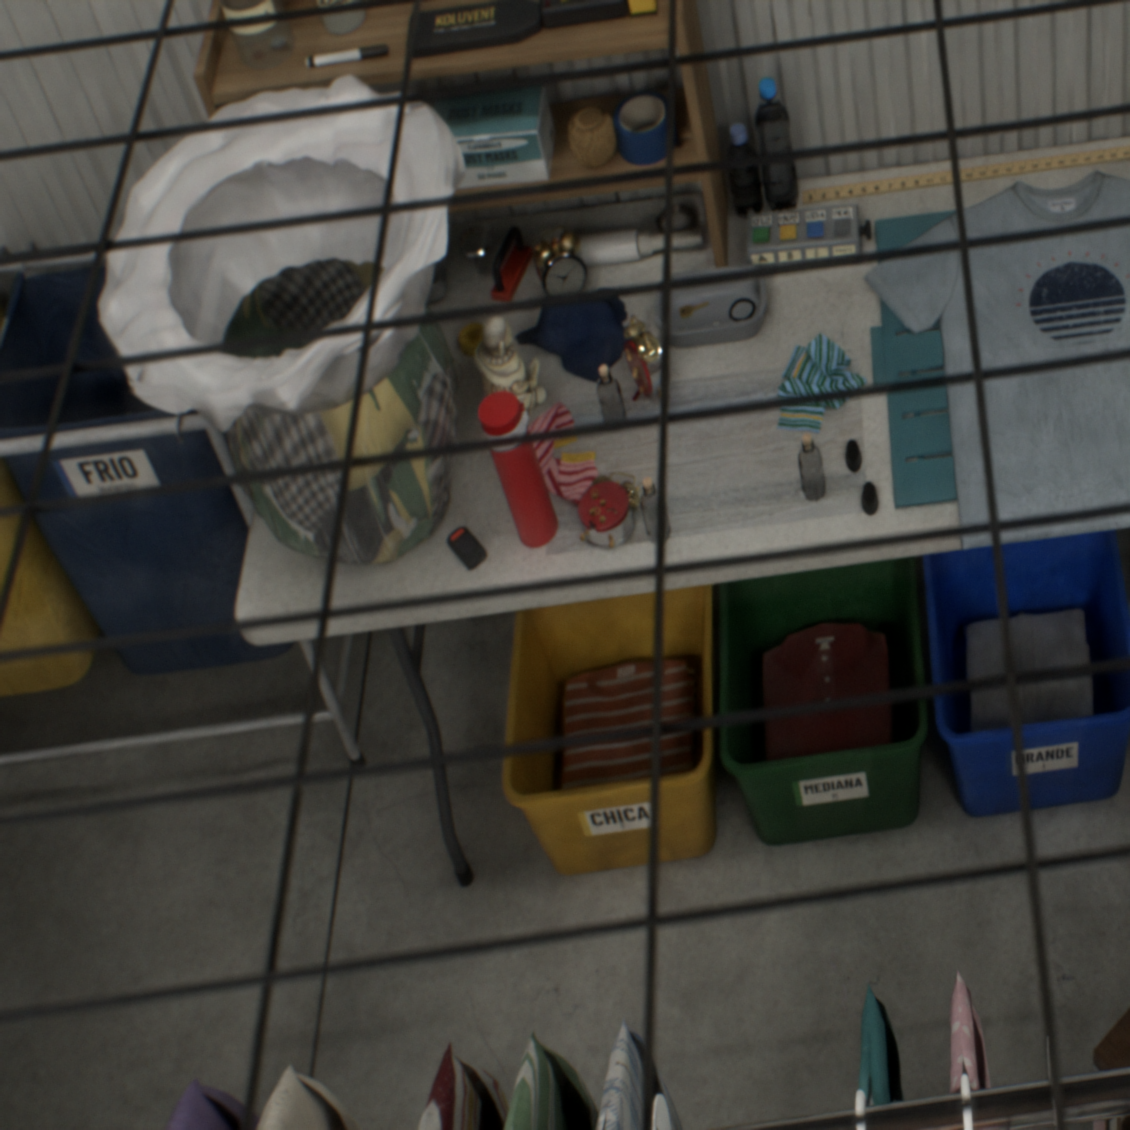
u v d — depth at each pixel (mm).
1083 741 3305
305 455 2679
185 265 2707
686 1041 3223
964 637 3681
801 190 3300
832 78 3216
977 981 3261
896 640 3670
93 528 3143
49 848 3508
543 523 2835
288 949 3362
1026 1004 3232
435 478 2806
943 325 3072
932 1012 3232
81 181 3191
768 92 3107
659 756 484
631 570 522
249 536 2903
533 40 2864
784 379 3036
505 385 2961
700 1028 3235
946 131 623
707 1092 3167
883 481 2903
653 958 451
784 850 3430
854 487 2897
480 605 2829
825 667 3497
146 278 2608
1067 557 3591
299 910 3407
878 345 3056
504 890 3410
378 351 2585
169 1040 3270
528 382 2979
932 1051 3190
